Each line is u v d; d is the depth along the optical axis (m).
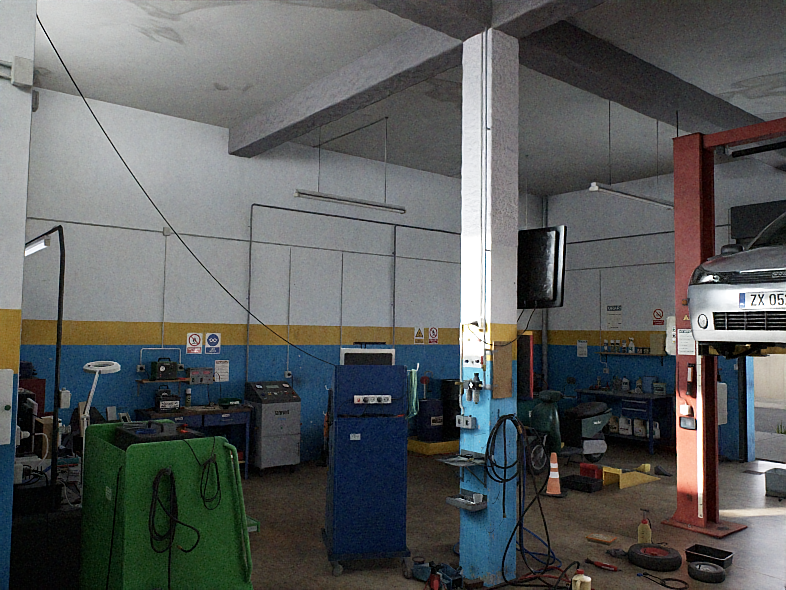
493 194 4.798
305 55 6.182
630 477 7.747
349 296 9.559
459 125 8.213
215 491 2.804
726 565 5.042
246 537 2.835
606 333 11.245
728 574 4.918
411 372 5.018
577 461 9.236
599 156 9.544
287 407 8.135
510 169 4.925
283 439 8.072
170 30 5.695
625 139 8.691
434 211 10.671
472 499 4.756
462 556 4.831
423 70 5.665
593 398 11.384
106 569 2.731
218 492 2.812
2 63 2.757
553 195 12.276
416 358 10.313
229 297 8.393
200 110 7.783
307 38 5.820
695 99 6.773
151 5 5.255
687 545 5.592
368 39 5.823
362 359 4.937
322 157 9.358
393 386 4.962
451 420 10.138
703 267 4.878
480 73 4.902
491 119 4.815
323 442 9.188
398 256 10.134
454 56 5.354
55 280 7.133
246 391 8.272
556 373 12.025
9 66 2.779
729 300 4.426
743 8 5.158
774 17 5.293
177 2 5.202
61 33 5.776
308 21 5.498
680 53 6.007
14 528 3.000
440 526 6.055
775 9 5.163
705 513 6.059
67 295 7.203
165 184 7.930
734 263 4.604
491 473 4.679
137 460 2.607
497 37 4.887
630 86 5.993
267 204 8.782
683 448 6.222
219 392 8.260
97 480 2.898
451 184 10.935
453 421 10.125
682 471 6.218
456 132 8.503
